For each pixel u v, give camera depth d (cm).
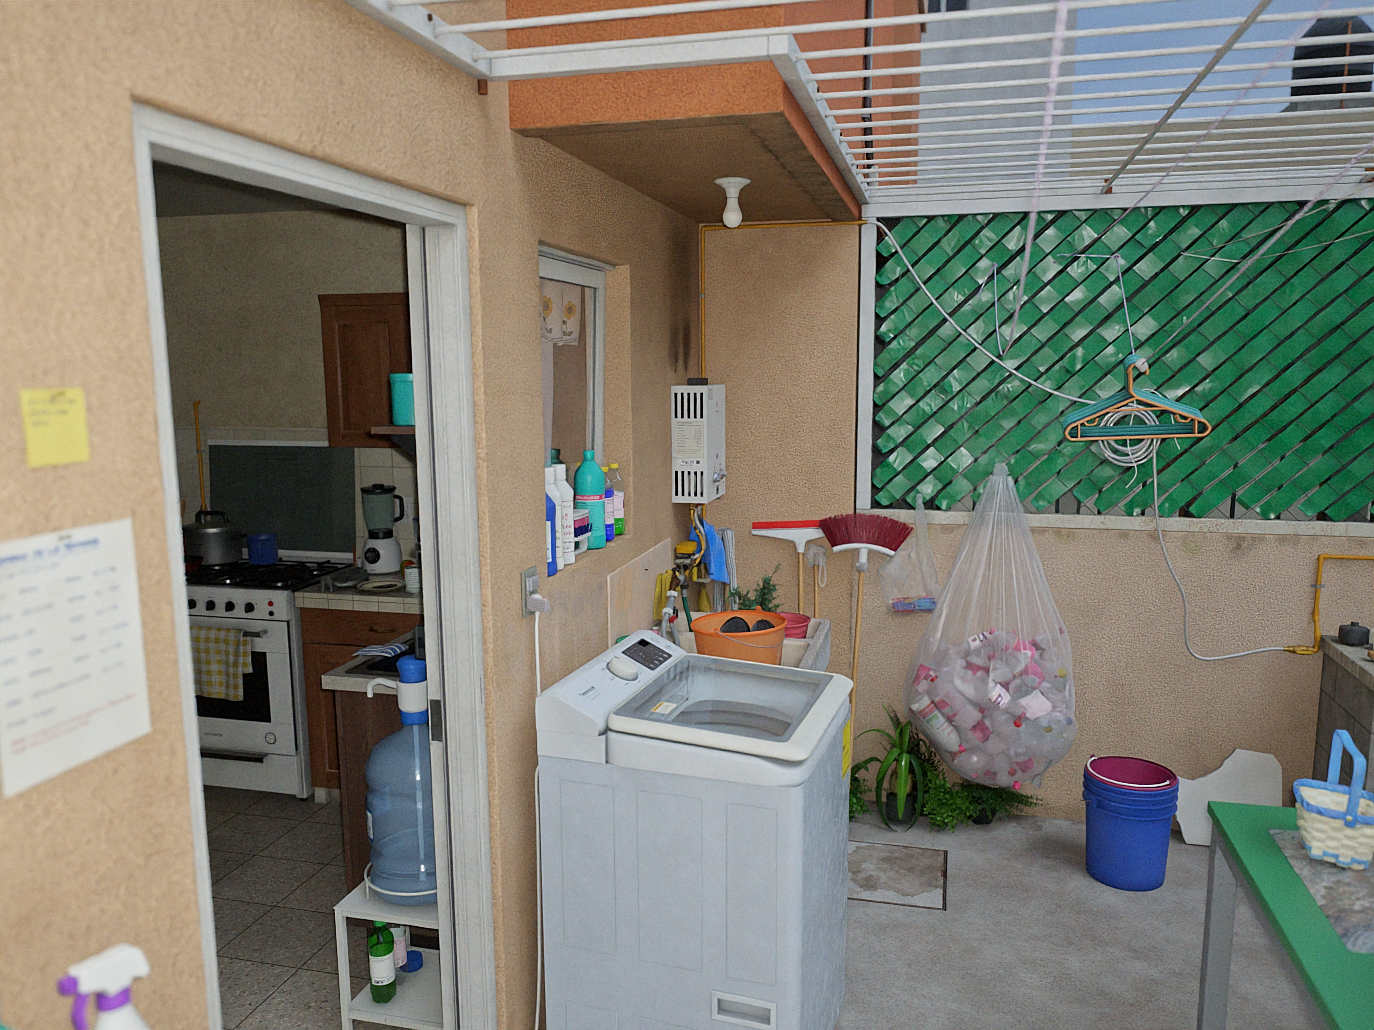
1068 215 379.5
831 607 420.1
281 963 314.0
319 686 417.7
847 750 277.1
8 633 113.7
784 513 419.0
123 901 131.4
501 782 243.2
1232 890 232.4
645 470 349.2
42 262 116.8
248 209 446.1
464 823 239.2
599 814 242.0
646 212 340.7
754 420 416.3
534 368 254.2
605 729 240.3
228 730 424.8
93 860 126.6
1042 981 302.6
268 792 439.8
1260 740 387.7
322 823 409.7
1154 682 393.9
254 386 470.1
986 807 397.6
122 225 127.7
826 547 416.9
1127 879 353.1
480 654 234.6
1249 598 381.2
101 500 126.0
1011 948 319.7
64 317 119.9
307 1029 282.7
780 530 417.5
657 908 240.6
